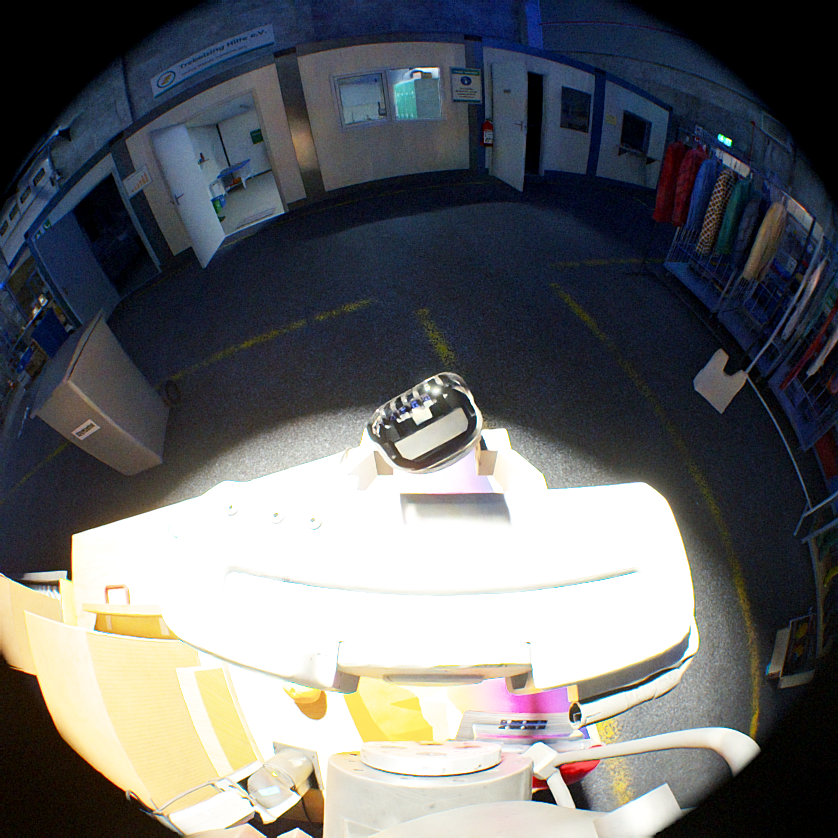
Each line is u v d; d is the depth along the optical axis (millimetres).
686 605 64
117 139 1139
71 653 113
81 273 2088
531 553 91
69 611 326
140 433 1290
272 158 2702
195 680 259
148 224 2541
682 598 66
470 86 2392
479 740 245
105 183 2549
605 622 69
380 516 105
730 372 1495
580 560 87
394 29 3253
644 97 2098
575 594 80
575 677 58
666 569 77
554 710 294
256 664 55
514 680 82
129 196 2005
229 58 2519
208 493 110
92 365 918
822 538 532
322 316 1988
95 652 139
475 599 83
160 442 1480
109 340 1066
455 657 57
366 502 110
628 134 3751
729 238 1037
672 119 2504
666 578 74
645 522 94
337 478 129
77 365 799
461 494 113
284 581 87
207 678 285
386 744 59
